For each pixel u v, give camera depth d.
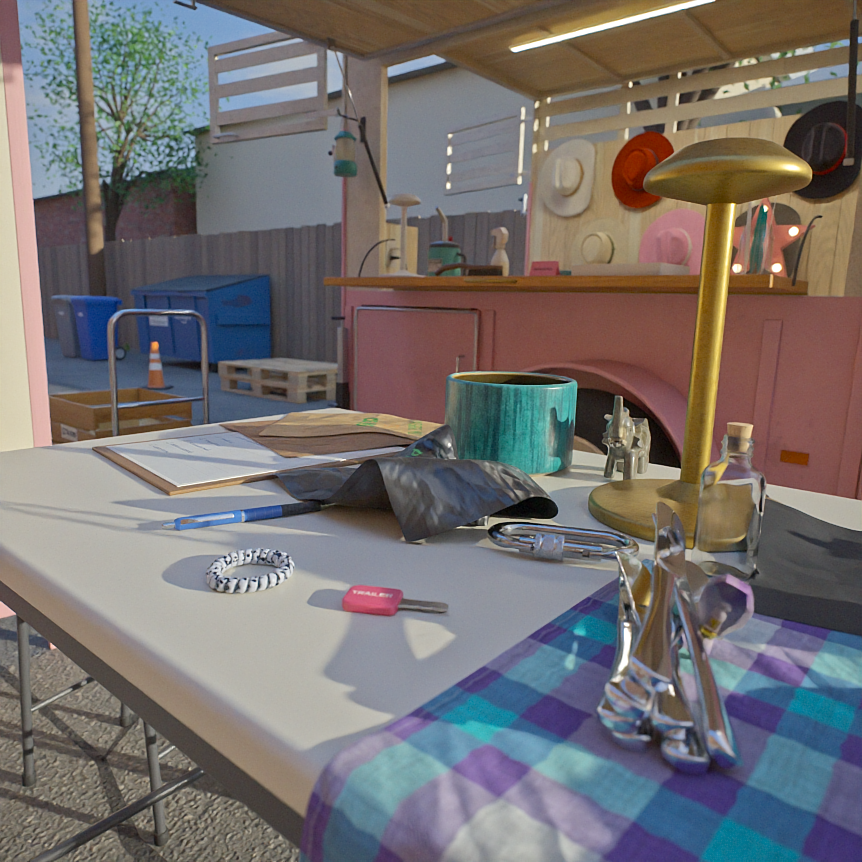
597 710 0.270
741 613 0.320
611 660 0.334
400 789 0.238
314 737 0.271
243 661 0.326
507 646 0.347
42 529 0.500
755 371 1.918
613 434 0.661
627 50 3.193
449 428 0.658
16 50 1.507
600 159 3.667
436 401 2.673
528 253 4.020
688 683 0.316
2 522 0.513
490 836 0.218
